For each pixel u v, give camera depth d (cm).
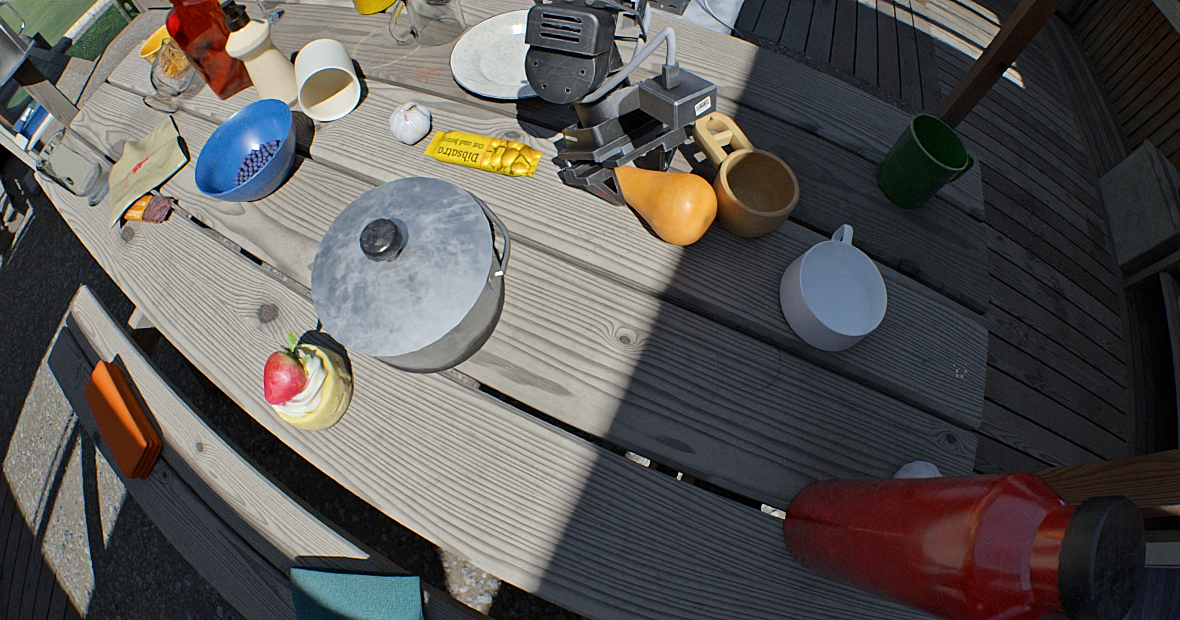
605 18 28.3
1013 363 114.9
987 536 13.3
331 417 33.9
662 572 31.9
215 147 42.0
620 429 36.3
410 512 33.0
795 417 36.8
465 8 57.9
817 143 49.0
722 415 36.9
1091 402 108.8
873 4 191.1
